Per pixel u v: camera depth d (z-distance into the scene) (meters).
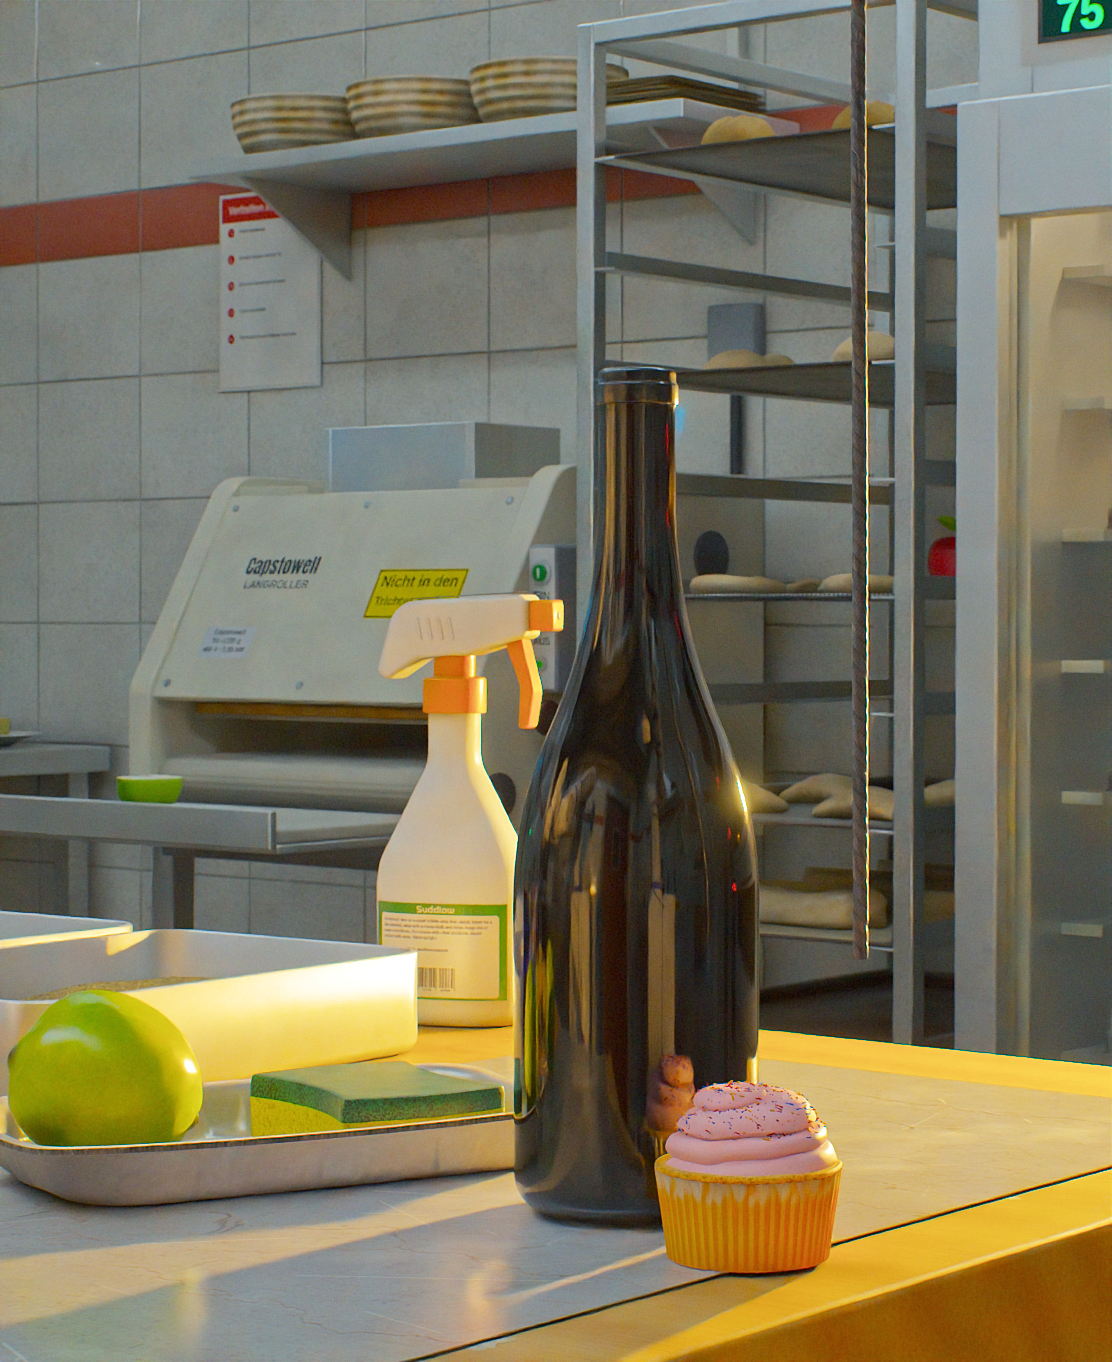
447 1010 1.582
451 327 4.522
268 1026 1.402
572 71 4.122
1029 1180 1.151
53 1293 0.956
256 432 4.777
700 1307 0.945
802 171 3.581
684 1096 1.053
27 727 5.121
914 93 3.213
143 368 4.935
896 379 3.230
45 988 1.528
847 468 4.087
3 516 5.152
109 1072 1.120
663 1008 1.050
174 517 4.894
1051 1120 1.288
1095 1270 1.073
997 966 2.968
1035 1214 1.092
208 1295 0.954
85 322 5.020
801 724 4.139
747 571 4.045
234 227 4.795
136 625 4.953
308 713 3.873
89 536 5.020
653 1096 1.050
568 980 1.055
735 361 3.540
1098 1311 1.075
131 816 3.559
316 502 3.969
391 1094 1.157
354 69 4.638
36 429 5.098
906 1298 0.979
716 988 1.059
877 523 3.971
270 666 3.865
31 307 5.102
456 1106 1.166
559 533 3.743
